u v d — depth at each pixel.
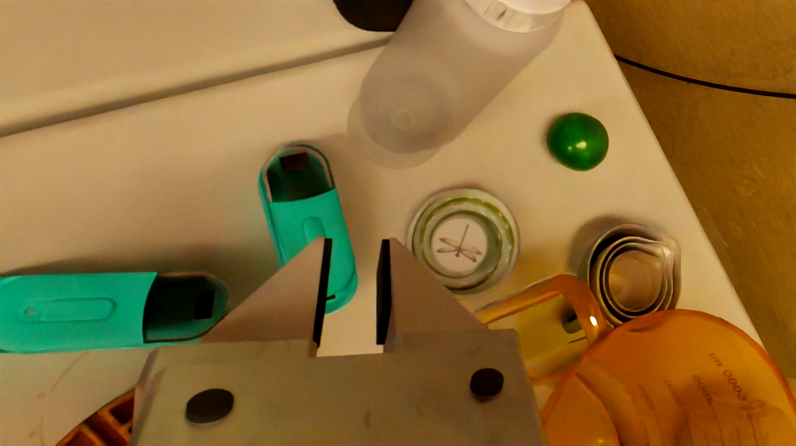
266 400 0.111
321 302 0.160
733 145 0.984
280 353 0.132
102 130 0.470
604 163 0.712
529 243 0.629
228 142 0.513
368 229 0.550
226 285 0.480
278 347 0.134
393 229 0.562
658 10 1.004
